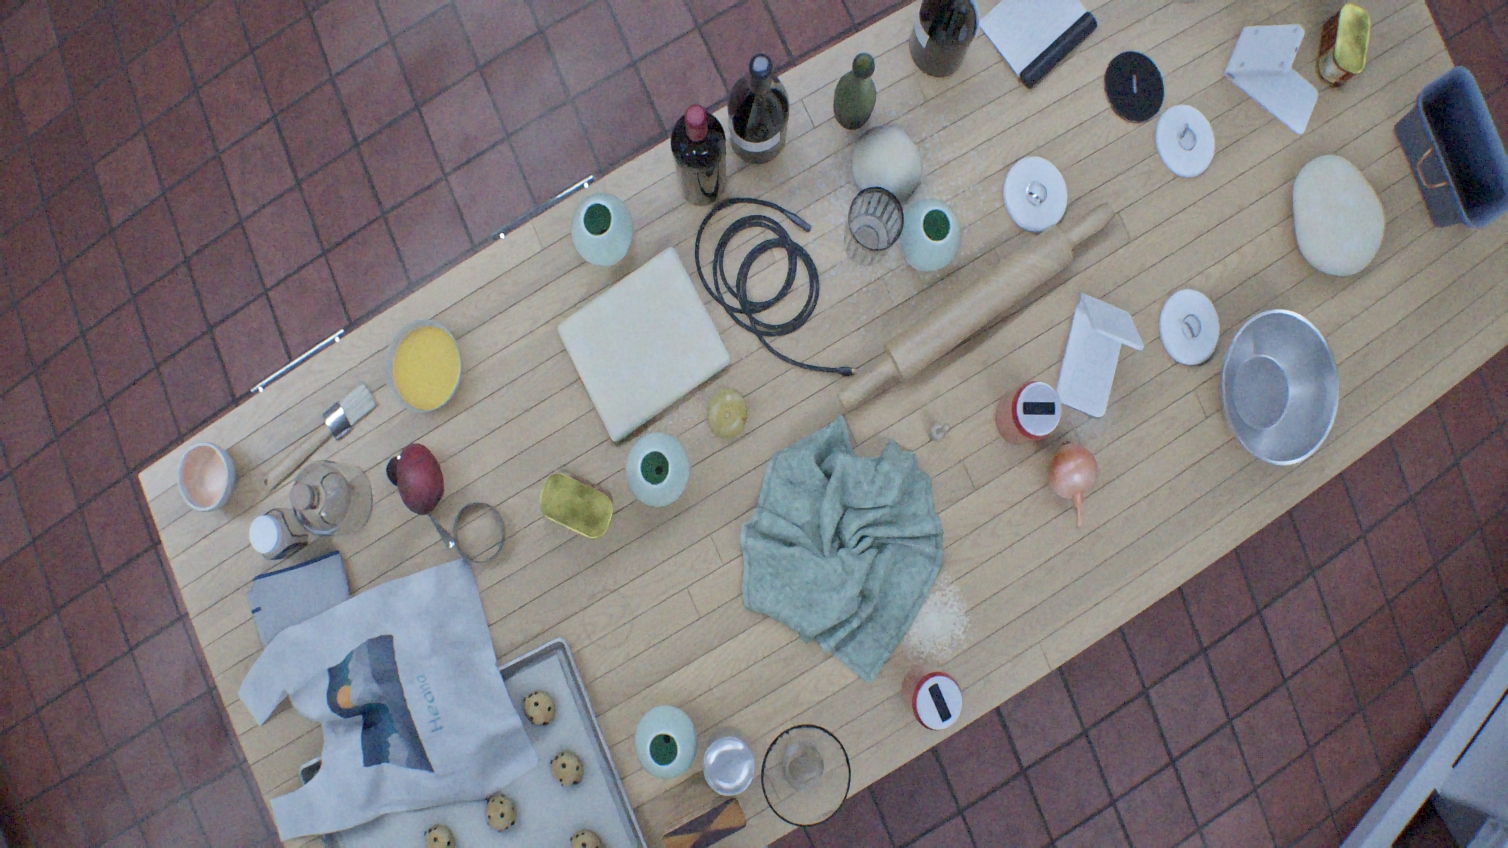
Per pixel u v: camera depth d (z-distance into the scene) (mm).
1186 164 1905
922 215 1802
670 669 1873
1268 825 2753
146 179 2819
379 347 1896
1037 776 2756
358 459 1887
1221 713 2765
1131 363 1900
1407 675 2770
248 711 1865
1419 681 2770
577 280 1903
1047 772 2757
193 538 1879
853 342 1900
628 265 1904
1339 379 1901
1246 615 2777
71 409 2789
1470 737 2637
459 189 2820
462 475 1886
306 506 1667
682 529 1884
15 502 2776
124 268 2809
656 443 1791
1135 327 1828
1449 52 2855
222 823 2740
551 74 2834
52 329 2799
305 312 2803
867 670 1870
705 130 1641
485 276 1902
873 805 2752
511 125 2827
